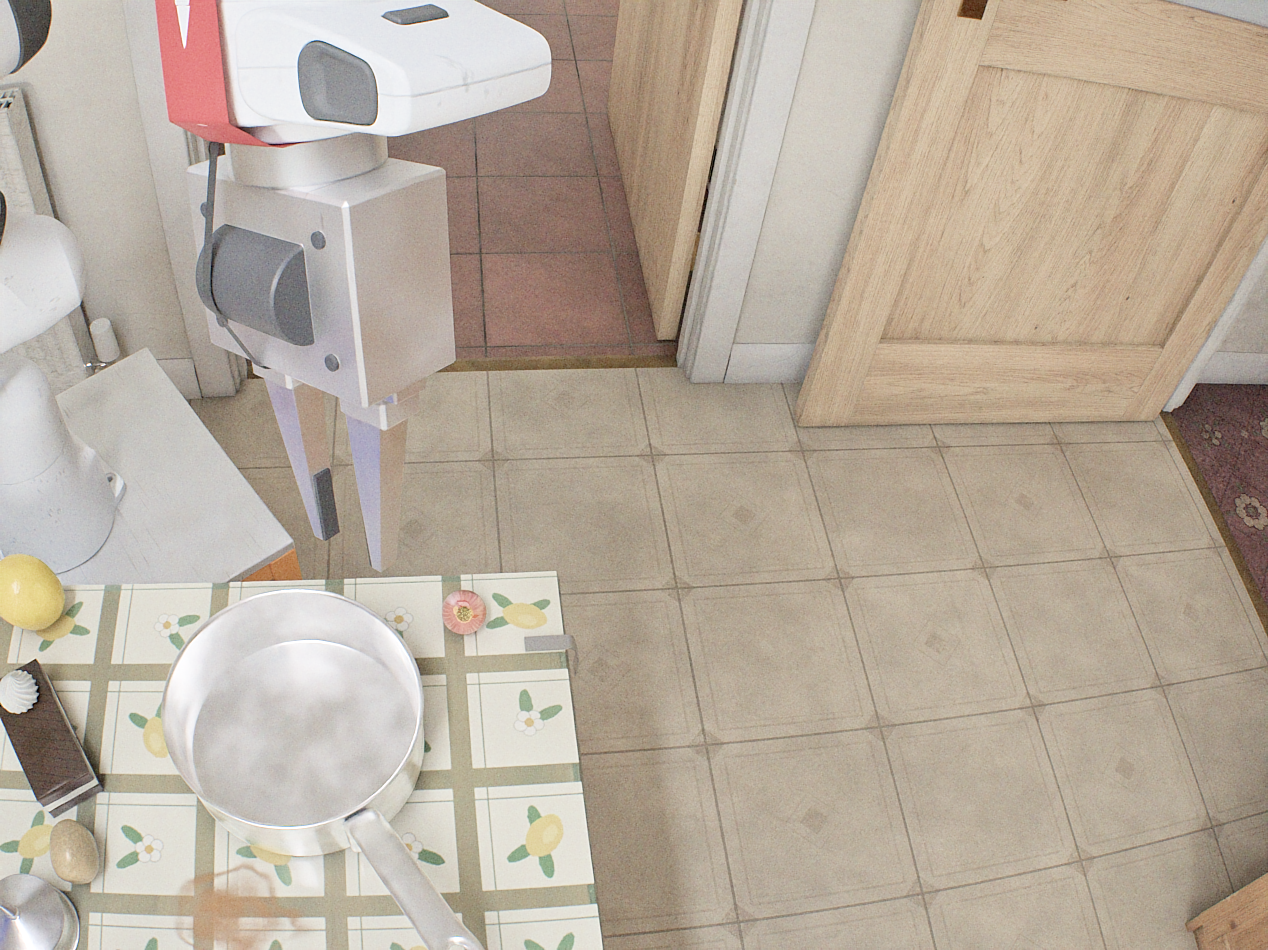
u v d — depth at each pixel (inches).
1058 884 61.41
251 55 11.15
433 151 102.26
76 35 54.16
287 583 35.97
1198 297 76.92
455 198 97.66
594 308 89.89
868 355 77.91
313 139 12.46
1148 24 56.59
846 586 74.70
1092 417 87.64
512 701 34.21
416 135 103.83
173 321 73.33
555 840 31.36
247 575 43.46
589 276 92.44
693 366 84.18
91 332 68.99
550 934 29.43
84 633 33.57
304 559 71.10
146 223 66.14
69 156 60.70
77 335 68.52
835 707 68.46
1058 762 67.14
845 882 60.74
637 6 90.50
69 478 39.92
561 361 85.30
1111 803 65.37
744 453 81.50
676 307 85.21
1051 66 58.90
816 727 67.40
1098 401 85.96
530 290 90.49
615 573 73.34
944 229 69.58
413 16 11.28
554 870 30.73
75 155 60.75
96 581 41.67
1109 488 83.71
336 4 11.23
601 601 71.79
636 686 68.00
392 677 33.92
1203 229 71.75
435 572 71.73
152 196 64.55
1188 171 67.09
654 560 74.38
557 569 73.02
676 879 60.00
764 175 69.99
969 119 62.40
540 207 98.01
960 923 59.44
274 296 12.97
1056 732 68.63
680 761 64.96
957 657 71.82
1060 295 75.92
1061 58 58.46
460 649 35.29
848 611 73.38
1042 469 84.13
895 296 73.38
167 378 49.21
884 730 67.69
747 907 59.26
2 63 23.54
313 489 16.80
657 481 78.84
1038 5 55.36
